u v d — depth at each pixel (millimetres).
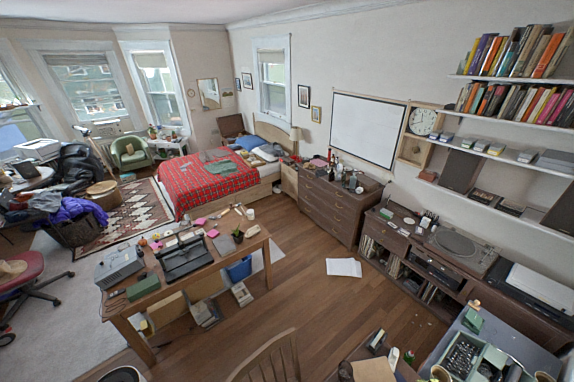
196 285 2236
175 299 2117
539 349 1387
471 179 1732
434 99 1950
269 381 1788
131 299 1531
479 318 1482
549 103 1289
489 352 1286
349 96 2648
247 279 2588
